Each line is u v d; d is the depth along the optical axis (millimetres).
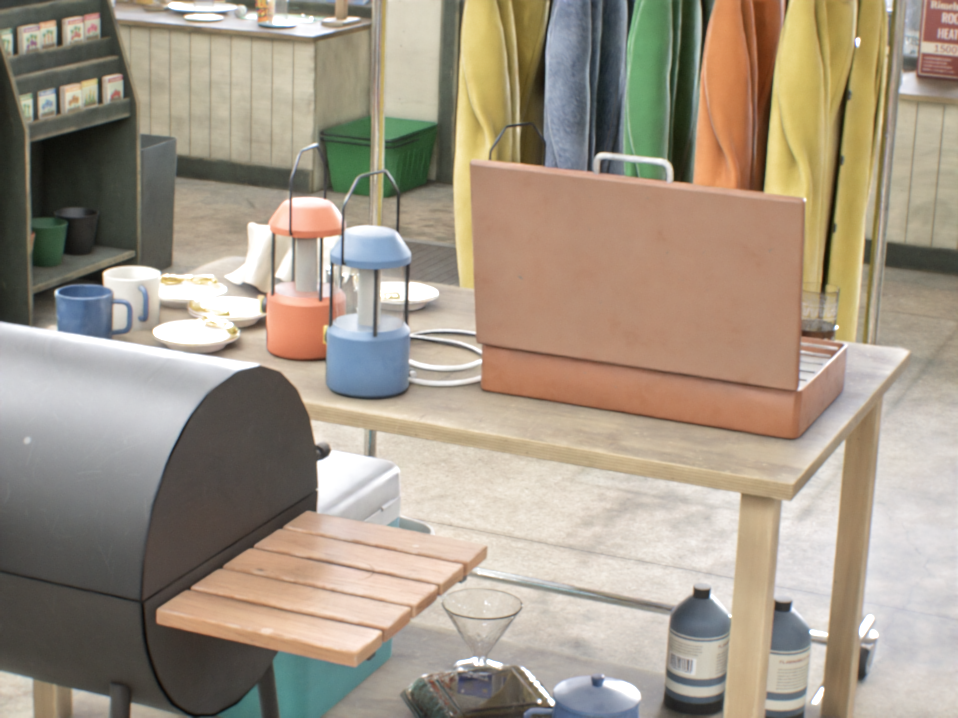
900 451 5258
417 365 3043
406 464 5028
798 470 2672
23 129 5876
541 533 4616
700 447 2748
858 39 3497
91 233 6429
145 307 3150
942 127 7014
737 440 2781
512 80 3553
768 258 2686
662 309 2778
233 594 2258
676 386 2833
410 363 3047
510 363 2923
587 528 4656
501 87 3507
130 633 2216
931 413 5578
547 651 3570
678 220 2715
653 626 4143
